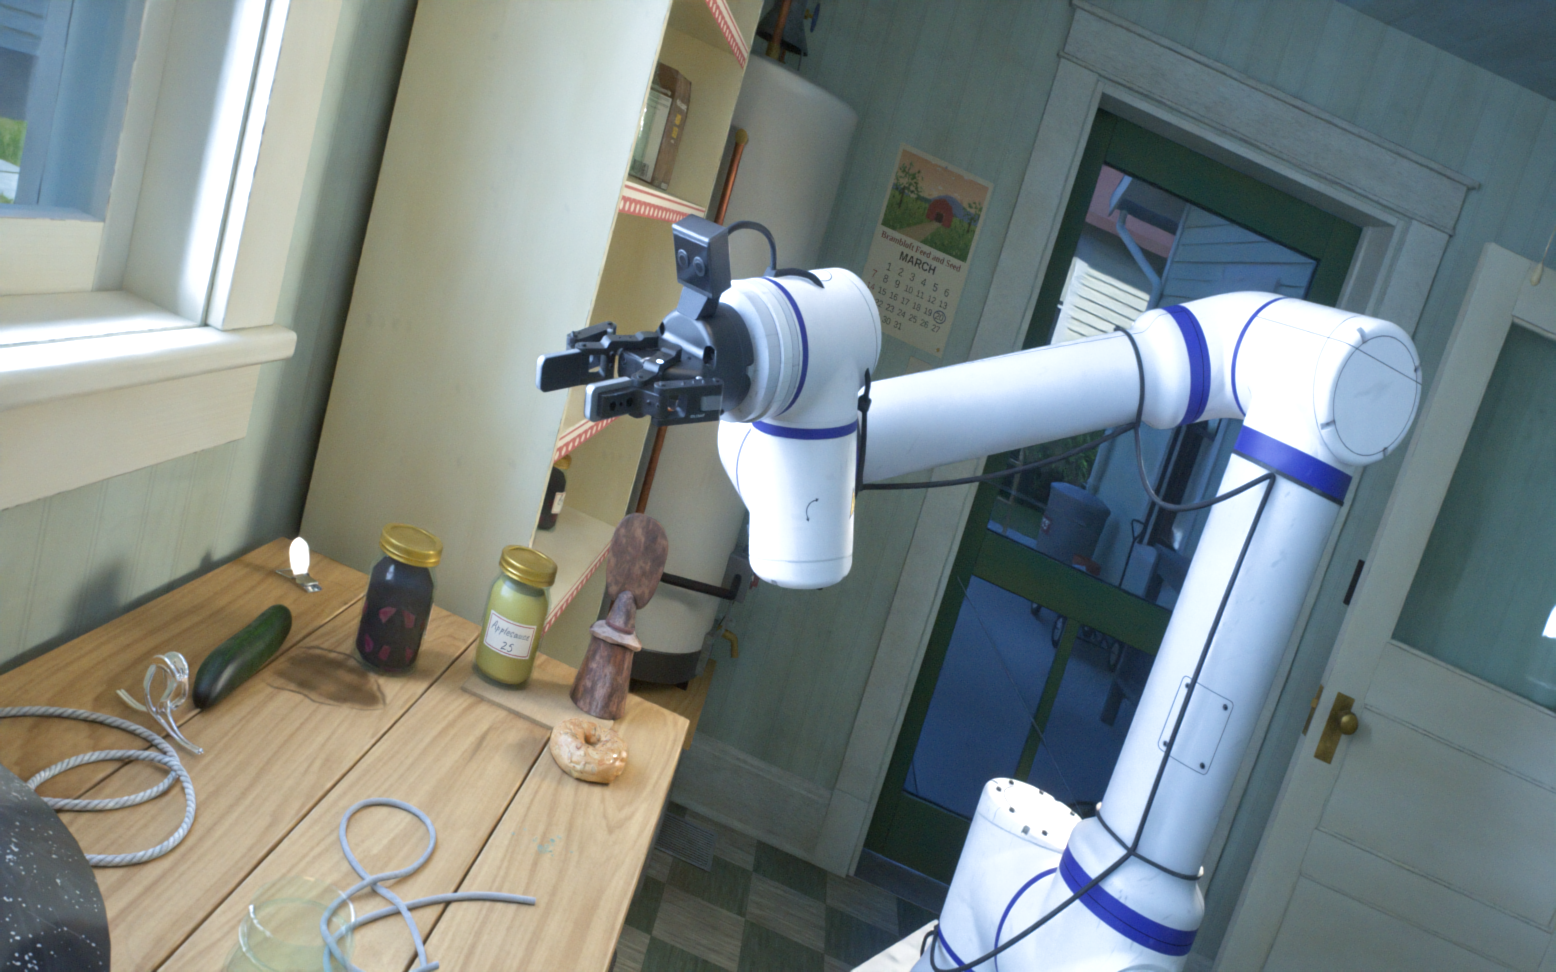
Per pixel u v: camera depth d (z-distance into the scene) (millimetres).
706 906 2889
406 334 1487
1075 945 1171
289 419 1457
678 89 2133
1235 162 3092
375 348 1492
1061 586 3349
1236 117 2952
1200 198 3169
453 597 1534
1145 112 2996
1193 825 1144
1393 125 2952
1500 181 2956
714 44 2222
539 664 1440
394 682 1248
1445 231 2958
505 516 1514
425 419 1502
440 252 1469
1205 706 1128
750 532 1031
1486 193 2963
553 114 1436
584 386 1892
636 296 2343
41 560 1033
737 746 3300
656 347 861
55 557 1052
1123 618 3352
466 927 931
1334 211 3133
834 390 969
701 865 3048
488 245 1464
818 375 946
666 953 2645
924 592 3183
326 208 1390
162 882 837
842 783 3277
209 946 801
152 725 1002
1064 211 3033
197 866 867
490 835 1078
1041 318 3242
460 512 1517
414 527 1280
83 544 1090
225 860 886
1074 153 3010
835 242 3080
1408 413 1077
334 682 1193
